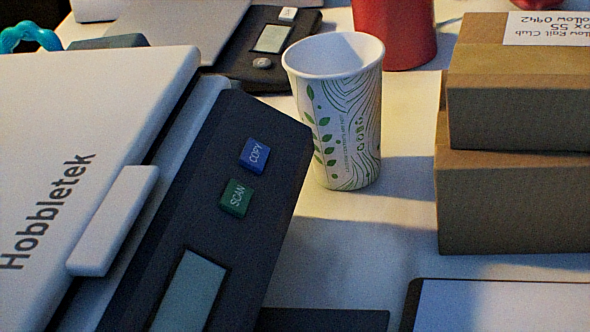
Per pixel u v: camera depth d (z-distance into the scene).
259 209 0.645
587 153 0.689
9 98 0.706
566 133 0.686
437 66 0.991
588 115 0.675
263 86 0.975
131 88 0.692
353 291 0.716
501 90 0.681
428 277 0.718
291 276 0.740
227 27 1.041
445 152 0.714
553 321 0.654
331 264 0.746
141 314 0.535
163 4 1.120
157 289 0.554
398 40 0.973
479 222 0.716
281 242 0.651
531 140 0.696
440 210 0.715
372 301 0.704
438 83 0.961
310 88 0.771
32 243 0.546
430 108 0.922
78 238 0.548
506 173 0.691
